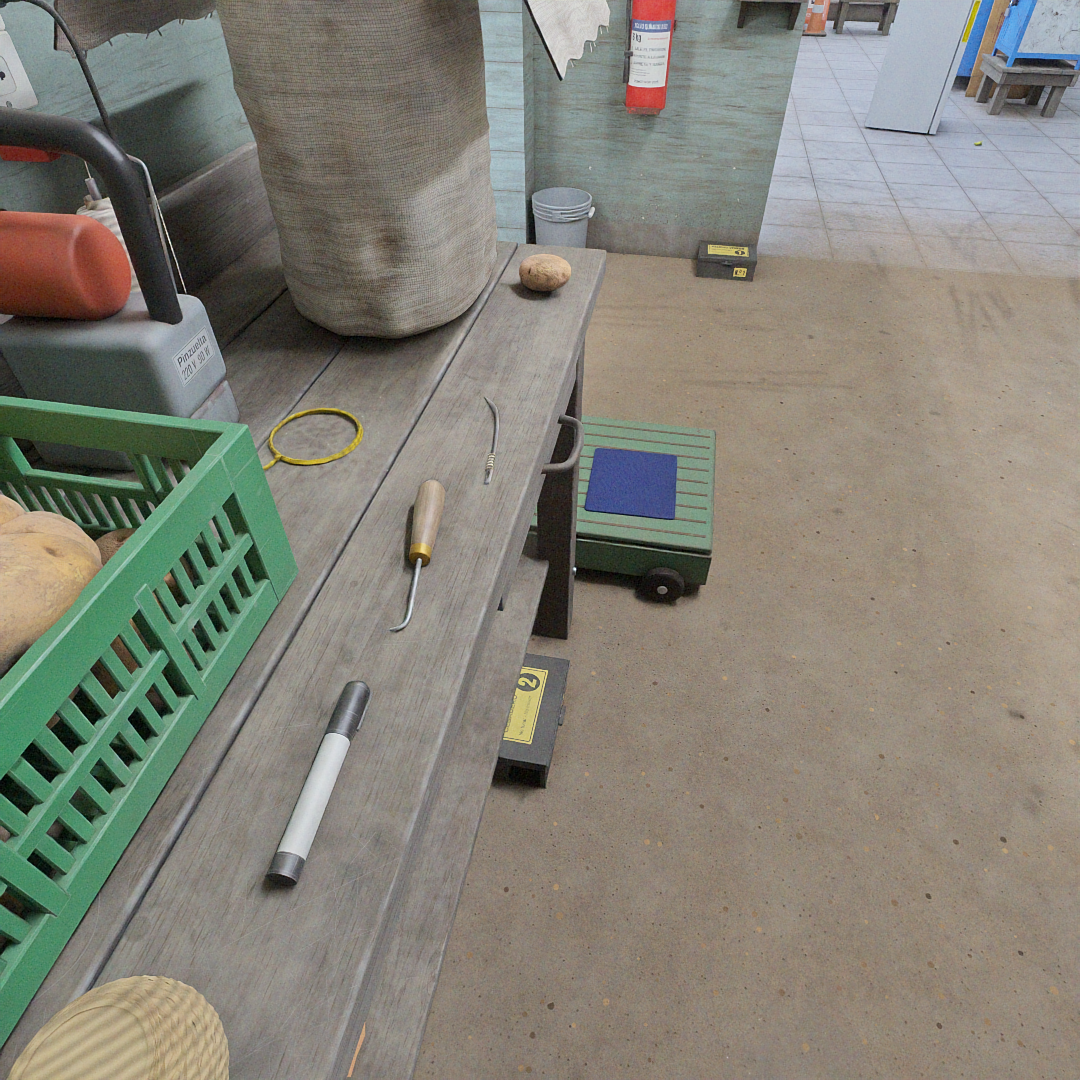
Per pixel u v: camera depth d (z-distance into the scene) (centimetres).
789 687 150.5
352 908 38.9
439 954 90.8
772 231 340.7
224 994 36.0
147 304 59.8
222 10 62.8
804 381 240.7
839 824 128.9
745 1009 107.9
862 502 194.6
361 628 53.3
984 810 130.9
